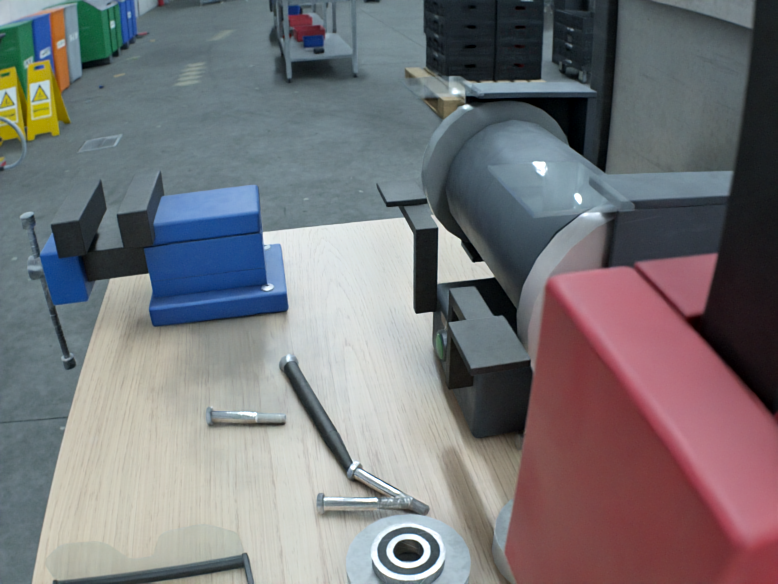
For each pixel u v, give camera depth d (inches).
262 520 17.84
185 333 26.06
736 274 4.34
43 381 78.71
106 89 240.34
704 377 4.25
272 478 19.28
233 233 25.88
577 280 5.45
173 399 22.49
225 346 25.25
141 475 19.23
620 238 14.00
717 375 4.26
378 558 15.18
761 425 3.78
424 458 19.96
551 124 23.28
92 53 286.99
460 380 19.58
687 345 4.59
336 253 31.76
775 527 3.06
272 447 20.46
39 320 91.68
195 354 24.81
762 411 3.90
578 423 5.15
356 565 15.50
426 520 16.74
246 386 23.12
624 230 13.91
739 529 3.10
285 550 16.92
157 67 272.63
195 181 139.11
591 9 416.24
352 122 173.73
